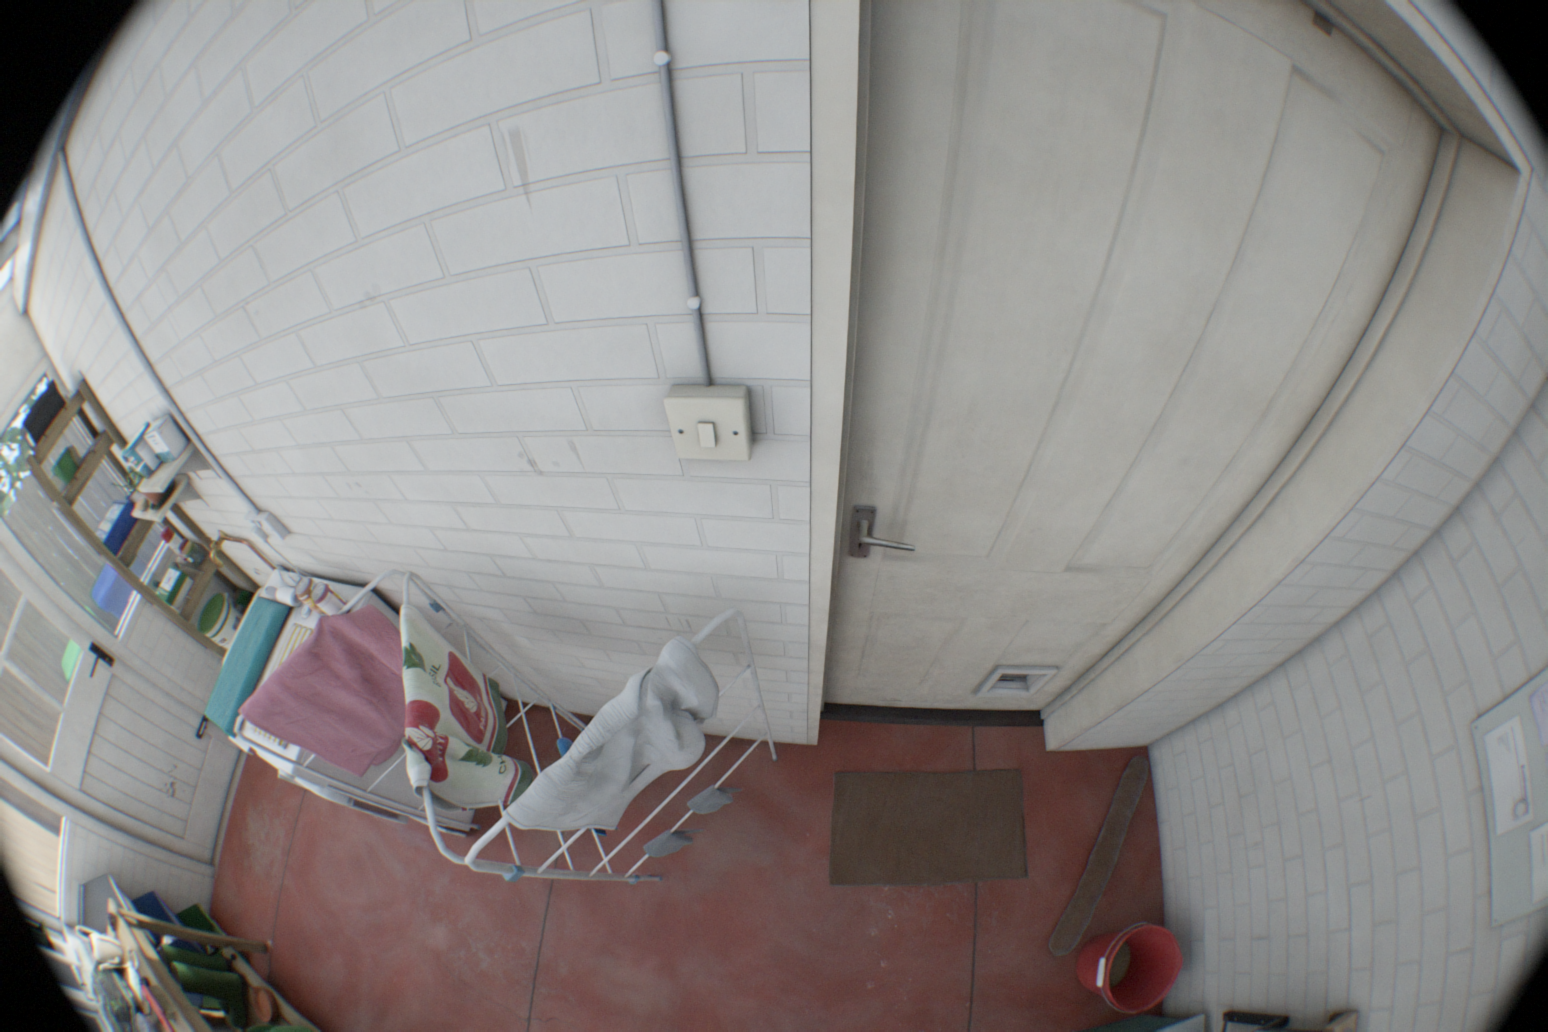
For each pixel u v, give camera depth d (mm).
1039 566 953
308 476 689
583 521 718
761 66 253
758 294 414
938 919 1247
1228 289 444
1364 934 364
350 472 669
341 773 867
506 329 452
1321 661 785
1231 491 706
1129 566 927
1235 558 764
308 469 671
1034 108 345
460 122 268
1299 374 492
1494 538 286
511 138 289
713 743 1633
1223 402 575
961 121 377
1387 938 293
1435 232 186
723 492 637
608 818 769
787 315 430
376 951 1025
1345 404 461
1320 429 519
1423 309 259
